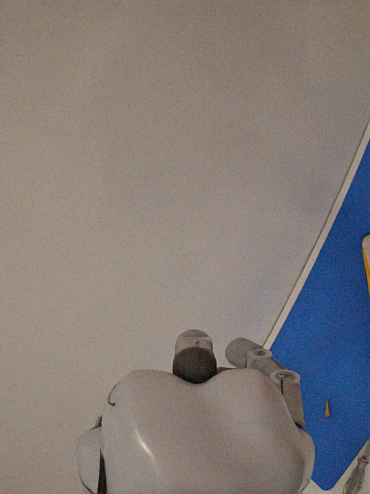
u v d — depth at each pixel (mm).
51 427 559
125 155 476
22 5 355
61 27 384
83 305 517
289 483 122
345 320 594
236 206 580
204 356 159
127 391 143
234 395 140
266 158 577
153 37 438
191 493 110
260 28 497
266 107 547
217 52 482
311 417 585
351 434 521
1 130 395
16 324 479
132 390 143
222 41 480
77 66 410
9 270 453
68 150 441
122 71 437
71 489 627
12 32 362
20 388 511
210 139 523
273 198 609
